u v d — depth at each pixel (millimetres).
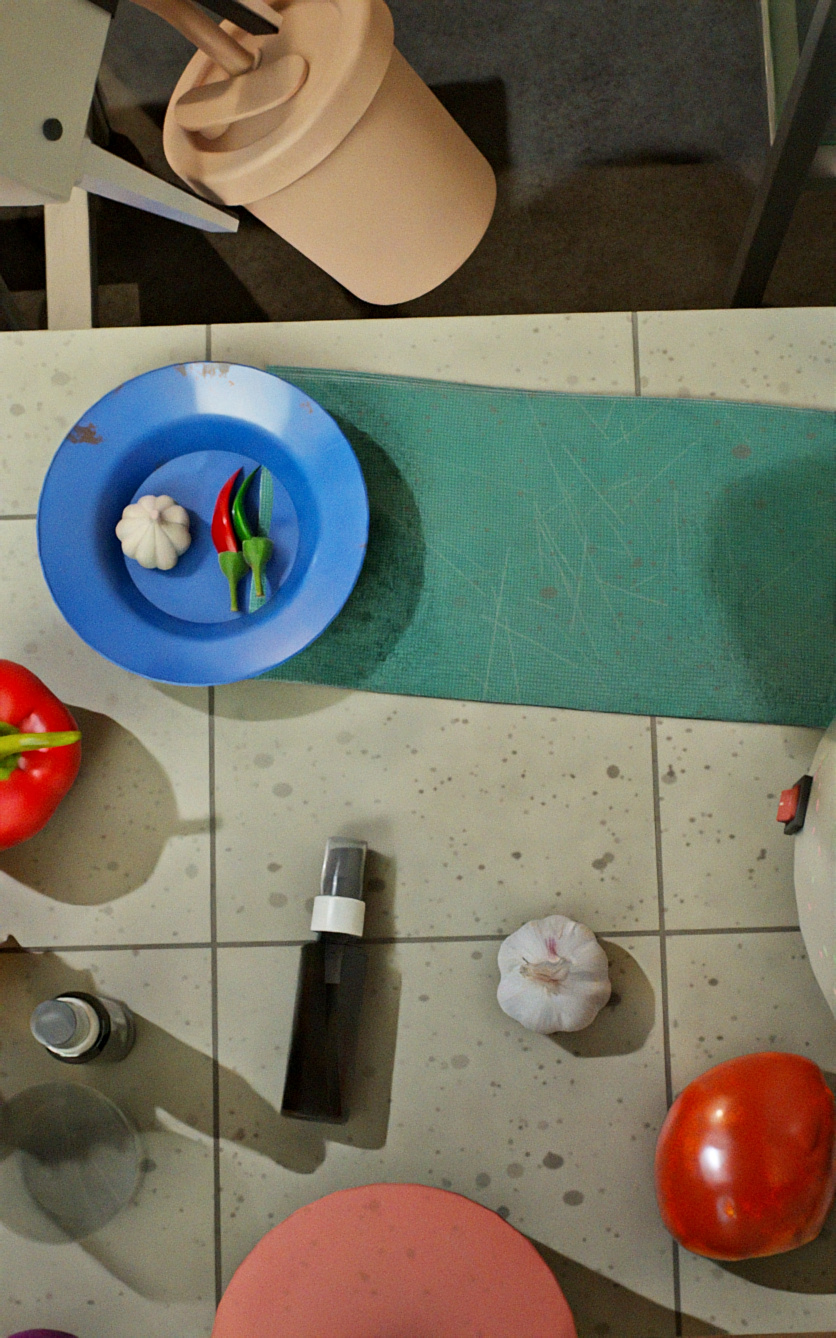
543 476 1038
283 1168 988
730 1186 929
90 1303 979
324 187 693
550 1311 844
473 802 1015
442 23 1941
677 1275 977
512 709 1022
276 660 994
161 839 1014
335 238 713
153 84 1936
